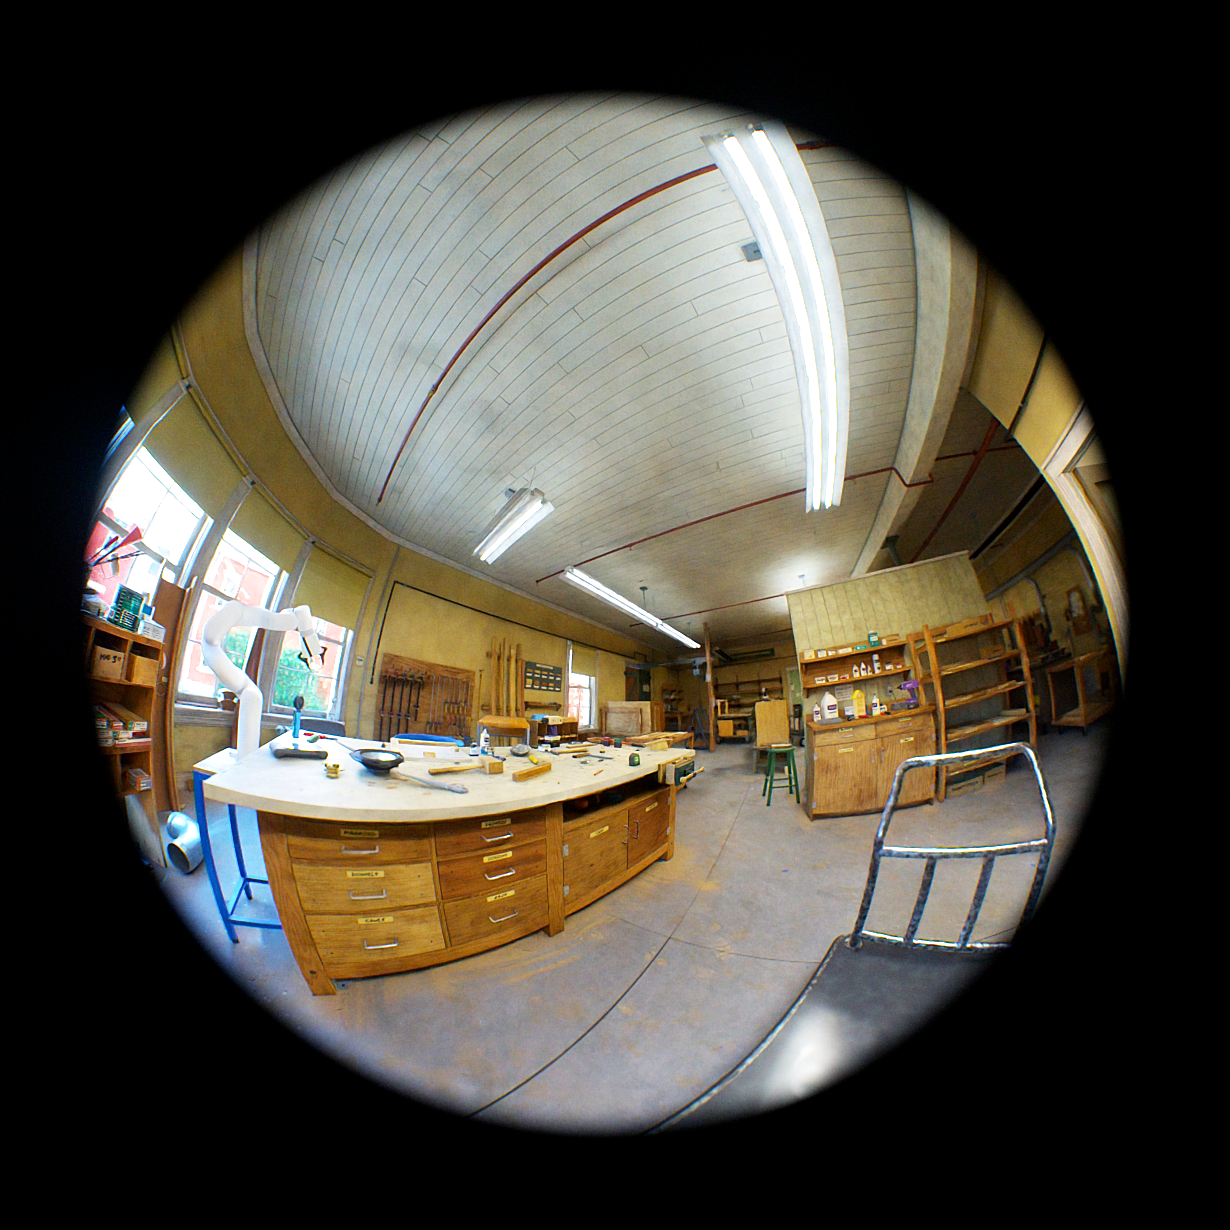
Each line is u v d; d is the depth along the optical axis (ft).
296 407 2.912
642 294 2.642
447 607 11.460
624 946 2.002
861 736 4.797
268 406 2.172
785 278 1.284
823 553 10.244
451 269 1.744
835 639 7.158
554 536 10.364
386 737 7.779
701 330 3.198
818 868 2.830
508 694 13.391
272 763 1.167
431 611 10.734
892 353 2.007
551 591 15.567
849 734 5.040
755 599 16.044
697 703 31.434
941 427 2.334
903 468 4.304
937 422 2.305
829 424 3.340
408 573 10.001
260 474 2.879
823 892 2.134
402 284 1.661
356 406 3.803
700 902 2.870
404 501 7.623
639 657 26.184
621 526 9.734
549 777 3.478
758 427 5.192
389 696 8.344
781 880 2.901
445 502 8.013
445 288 2.065
